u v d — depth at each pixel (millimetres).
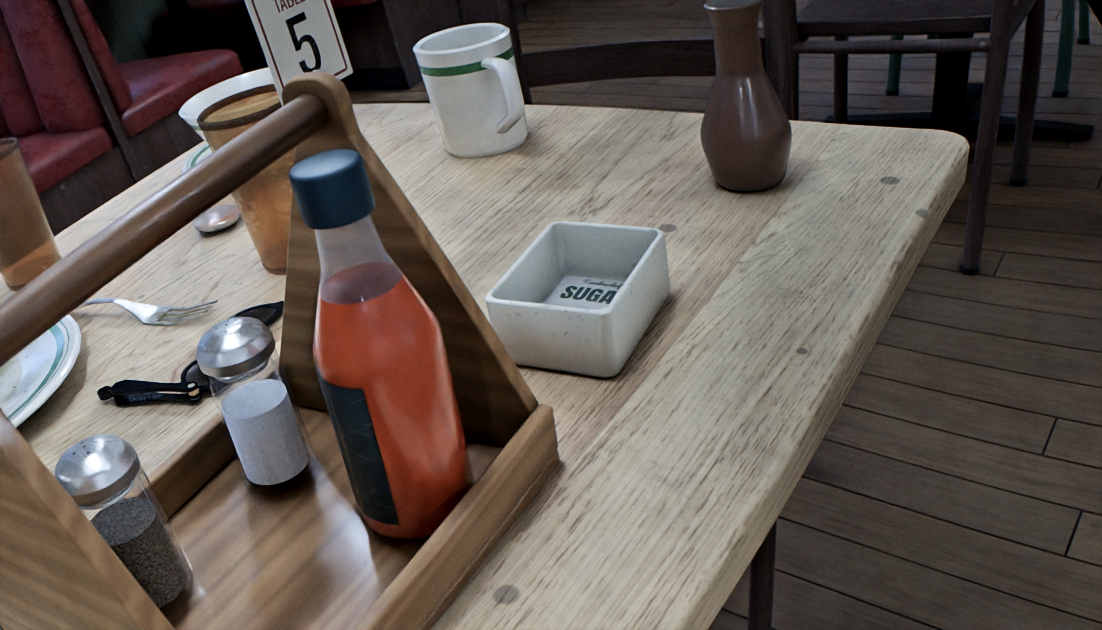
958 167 493
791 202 530
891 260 450
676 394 449
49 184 2561
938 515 1127
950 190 492
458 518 403
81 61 2485
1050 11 2001
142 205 359
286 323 517
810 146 571
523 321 493
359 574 441
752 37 493
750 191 556
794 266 482
